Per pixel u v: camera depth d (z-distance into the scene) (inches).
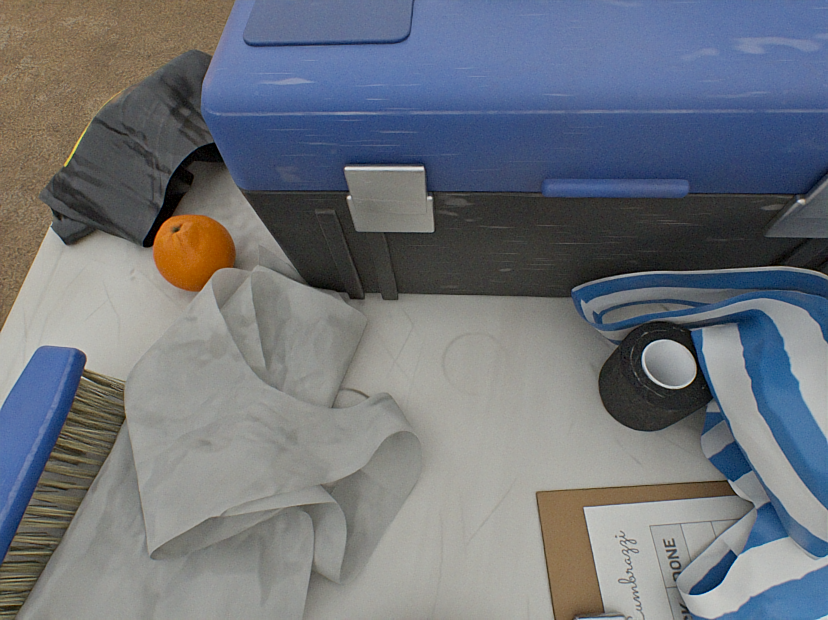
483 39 8.41
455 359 13.19
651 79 7.71
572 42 8.23
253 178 9.62
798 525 8.89
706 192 9.21
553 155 8.65
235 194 16.42
